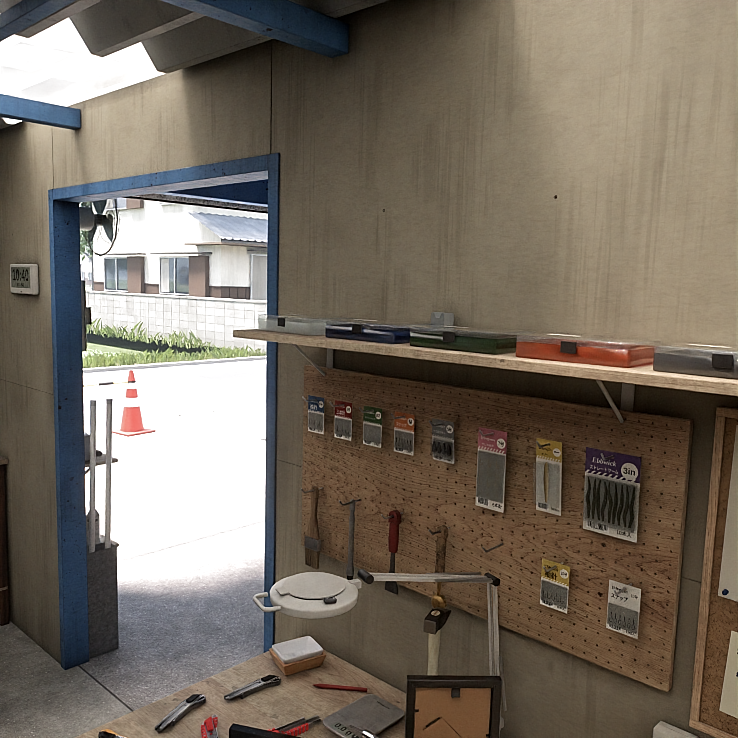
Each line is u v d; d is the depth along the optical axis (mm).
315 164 1879
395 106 1680
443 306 1625
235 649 3420
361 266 1791
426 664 1736
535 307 1465
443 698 1408
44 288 3080
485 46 1503
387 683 1831
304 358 1962
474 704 1412
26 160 3115
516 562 1511
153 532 4957
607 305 1360
